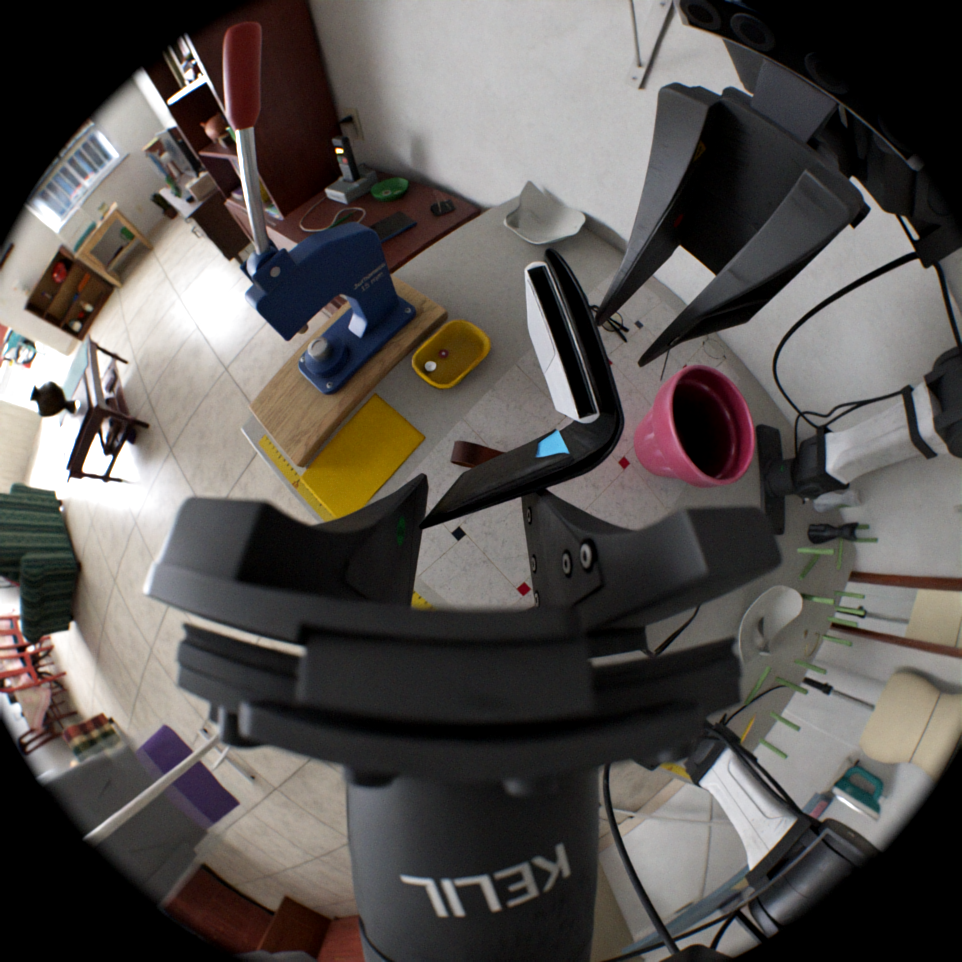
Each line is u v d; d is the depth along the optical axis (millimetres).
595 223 432
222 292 1247
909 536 246
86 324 1099
